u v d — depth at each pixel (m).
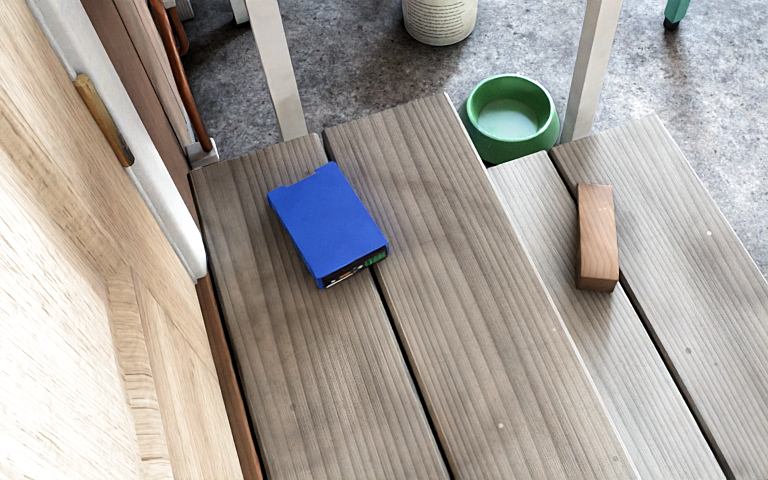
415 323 0.698
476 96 1.233
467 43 1.343
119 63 0.686
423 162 0.785
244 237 0.753
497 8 1.381
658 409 0.825
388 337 0.692
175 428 0.445
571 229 0.942
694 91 1.264
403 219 0.753
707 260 0.910
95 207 0.426
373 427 0.652
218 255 0.744
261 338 0.699
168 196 0.633
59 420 0.278
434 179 0.774
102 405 0.335
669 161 0.983
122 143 0.529
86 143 0.455
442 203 0.760
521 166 0.992
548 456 0.632
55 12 0.435
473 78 1.302
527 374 0.668
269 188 0.780
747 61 1.291
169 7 1.188
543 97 1.221
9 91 0.332
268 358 0.689
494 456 0.634
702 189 0.960
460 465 0.632
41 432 0.257
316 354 0.688
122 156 0.537
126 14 0.849
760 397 0.824
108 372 0.361
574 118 1.096
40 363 0.278
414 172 0.780
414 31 1.336
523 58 1.319
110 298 0.442
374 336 0.694
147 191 0.599
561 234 0.939
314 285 0.723
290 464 0.640
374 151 0.796
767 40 1.312
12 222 0.297
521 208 0.961
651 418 0.820
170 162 0.832
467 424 0.649
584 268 0.876
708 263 0.908
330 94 1.302
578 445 0.635
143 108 0.753
